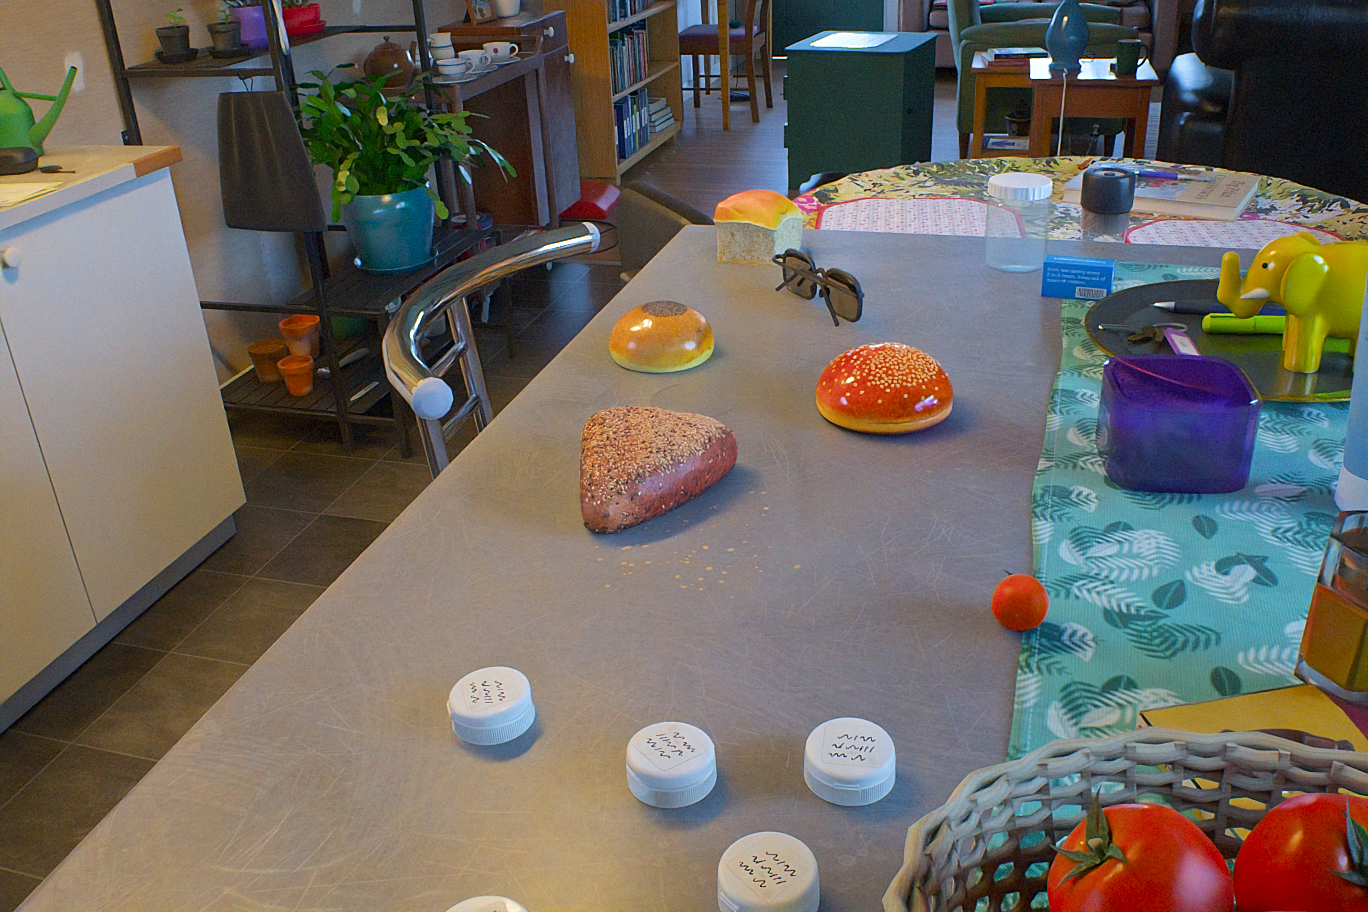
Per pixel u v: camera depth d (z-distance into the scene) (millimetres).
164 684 2141
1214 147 3600
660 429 798
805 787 547
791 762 562
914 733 576
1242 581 676
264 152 2545
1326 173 3527
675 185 5152
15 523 1962
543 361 3431
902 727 580
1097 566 697
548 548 746
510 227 4178
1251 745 443
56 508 2047
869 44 4730
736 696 608
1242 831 491
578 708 605
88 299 2075
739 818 531
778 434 874
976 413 891
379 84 2909
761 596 688
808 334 1049
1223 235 1745
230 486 2508
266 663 651
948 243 1265
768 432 878
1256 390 890
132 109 2695
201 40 2949
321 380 3109
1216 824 449
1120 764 445
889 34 4960
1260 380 906
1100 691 596
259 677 640
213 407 2432
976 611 664
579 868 509
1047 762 439
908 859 400
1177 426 855
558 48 4302
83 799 1877
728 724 589
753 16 6006
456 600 698
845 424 866
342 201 2701
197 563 2499
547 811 540
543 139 3976
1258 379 908
